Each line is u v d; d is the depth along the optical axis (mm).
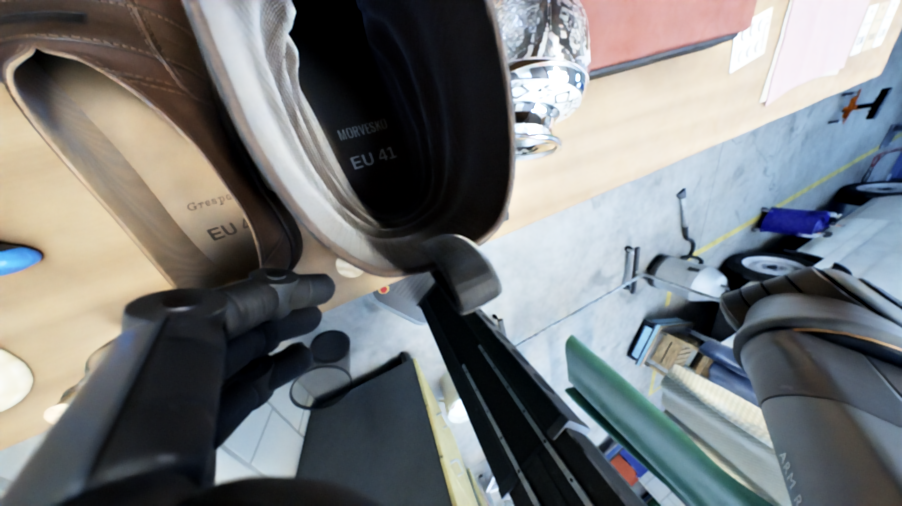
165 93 124
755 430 737
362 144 183
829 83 478
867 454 92
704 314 2962
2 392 172
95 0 110
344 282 249
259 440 865
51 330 179
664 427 838
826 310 159
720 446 899
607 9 212
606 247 1806
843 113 2528
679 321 2470
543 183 300
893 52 2485
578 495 349
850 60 478
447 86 90
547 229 1523
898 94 2908
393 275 65
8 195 151
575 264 1738
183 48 139
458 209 100
